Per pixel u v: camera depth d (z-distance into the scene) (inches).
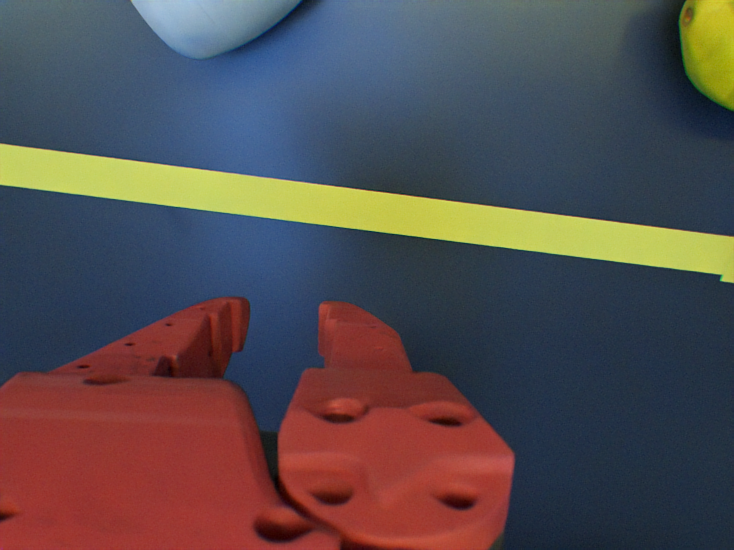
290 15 8.89
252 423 2.26
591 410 11.10
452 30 8.93
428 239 10.03
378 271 10.23
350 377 2.74
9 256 10.21
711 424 11.18
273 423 11.27
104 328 10.64
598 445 11.36
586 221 9.89
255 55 9.08
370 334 4.39
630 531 12.04
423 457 2.05
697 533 12.04
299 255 10.15
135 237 10.07
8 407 2.22
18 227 10.03
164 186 9.76
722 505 11.80
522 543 12.17
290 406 2.32
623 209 9.82
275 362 10.84
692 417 11.13
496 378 10.90
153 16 7.10
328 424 2.20
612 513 11.89
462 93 9.23
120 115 9.40
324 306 5.04
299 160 9.61
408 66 9.11
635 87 9.18
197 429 2.14
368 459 2.03
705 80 7.97
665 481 11.62
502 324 10.54
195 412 2.23
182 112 9.37
